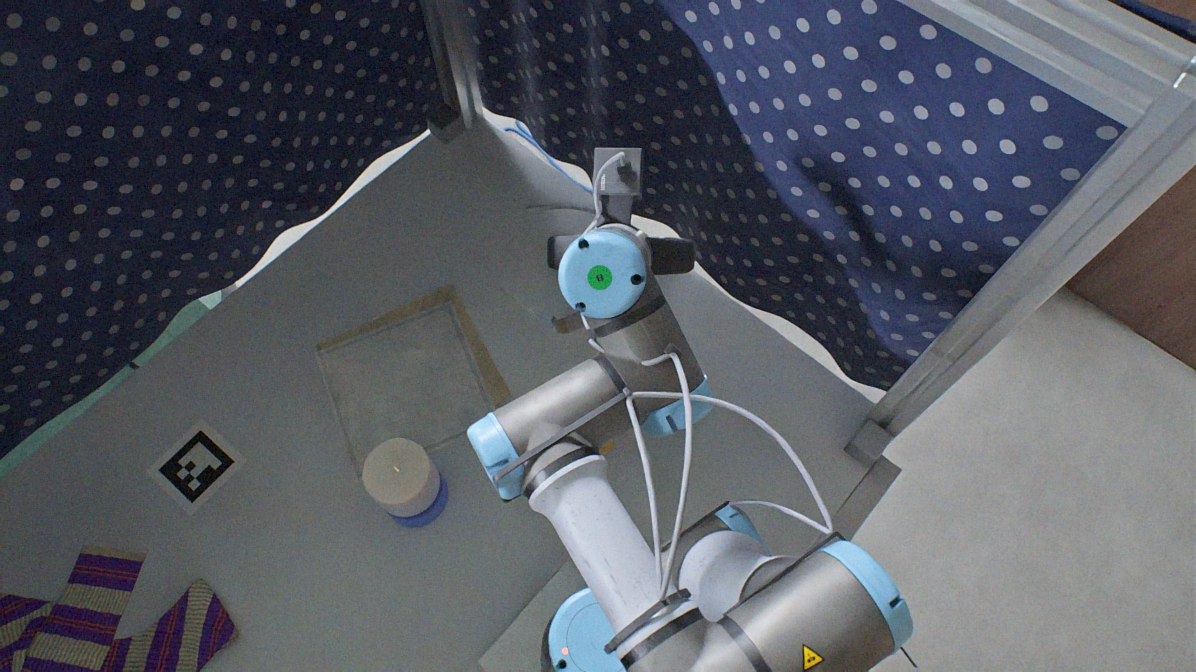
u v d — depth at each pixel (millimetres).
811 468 970
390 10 999
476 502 954
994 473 1883
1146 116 477
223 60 864
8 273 823
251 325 1063
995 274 691
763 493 957
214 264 1042
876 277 855
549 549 929
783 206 867
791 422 997
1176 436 1921
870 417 959
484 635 887
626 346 585
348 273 1098
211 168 958
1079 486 1868
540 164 1180
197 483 967
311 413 1006
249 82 908
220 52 855
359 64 1030
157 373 1033
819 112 733
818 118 739
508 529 939
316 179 1089
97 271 922
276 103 961
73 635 876
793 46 701
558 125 1111
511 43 1072
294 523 944
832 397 1012
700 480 964
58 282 882
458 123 1186
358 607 901
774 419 999
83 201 857
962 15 514
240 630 891
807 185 819
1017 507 1847
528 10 960
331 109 1049
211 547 932
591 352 1042
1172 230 1778
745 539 698
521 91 1146
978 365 2008
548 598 892
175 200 932
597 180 675
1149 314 1976
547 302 1076
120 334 997
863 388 1982
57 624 880
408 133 1183
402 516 891
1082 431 1929
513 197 1154
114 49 777
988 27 508
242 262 1080
